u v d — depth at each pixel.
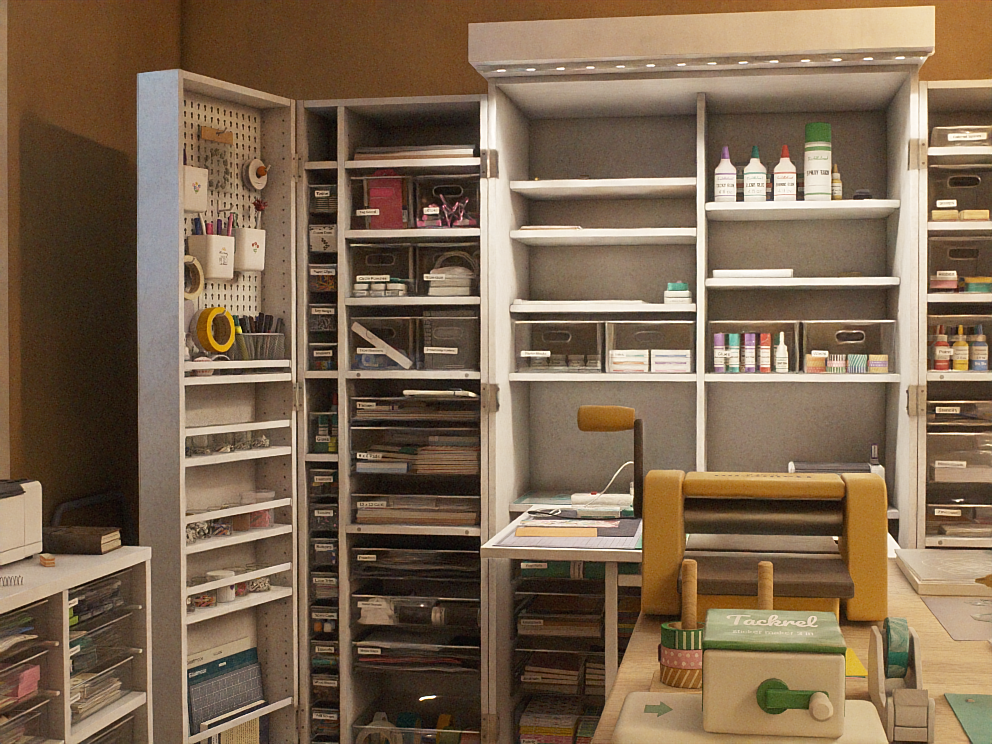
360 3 3.985
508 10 3.909
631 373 3.545
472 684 3.754
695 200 3.804
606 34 3.105
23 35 3.180
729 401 3.801
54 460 3.340
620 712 0.952
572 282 3.870
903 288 3.319
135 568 2.873
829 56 3.066
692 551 1.448
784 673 0.874
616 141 3.839
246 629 3.459
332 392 3.670
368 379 3.648
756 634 0.899
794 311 3.764
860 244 3.729
